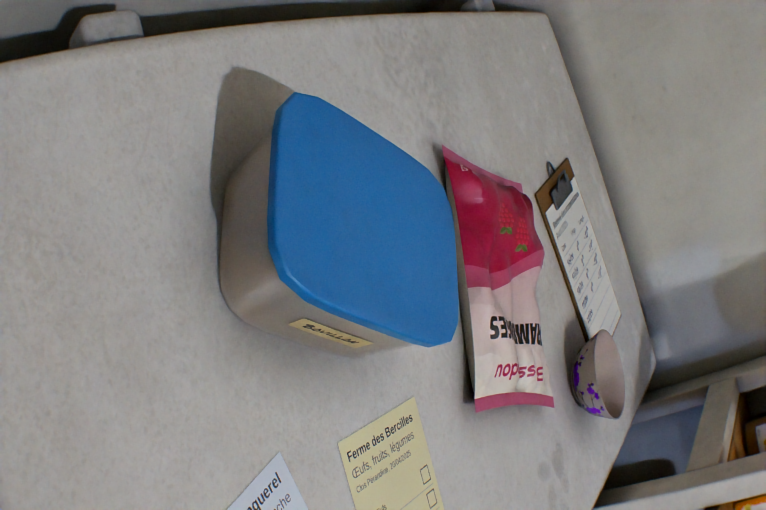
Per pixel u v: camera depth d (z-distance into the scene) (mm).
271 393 457
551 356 786
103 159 396
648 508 821
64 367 346
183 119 453
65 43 529
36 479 316
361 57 634
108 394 363
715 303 1028
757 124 919
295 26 572
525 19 991
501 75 867
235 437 425
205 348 425
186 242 432
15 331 327
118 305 382
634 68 1029
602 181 1079
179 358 407
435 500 561
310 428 477
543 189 872
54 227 360
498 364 639
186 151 449
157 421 384
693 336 1065
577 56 1086
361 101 617
